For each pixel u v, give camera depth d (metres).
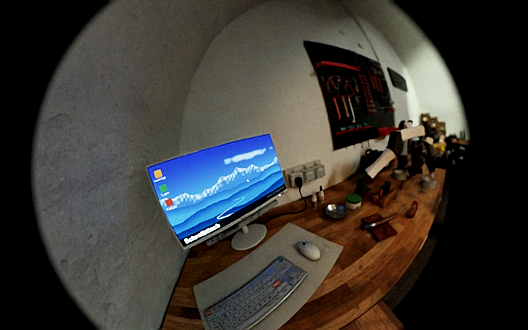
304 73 0.605
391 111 0.669
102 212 0.152
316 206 0.601
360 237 0.317
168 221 0.322
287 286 0.254
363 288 0.151
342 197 0.606
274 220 0.626
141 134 0.303
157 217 0.386
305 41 0.519
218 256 0.454
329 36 0.529
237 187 0.463
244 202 0.475
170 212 0.329
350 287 0.177
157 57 0.234
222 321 0.171
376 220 0.331
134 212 0.270
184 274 0.360
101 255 0.110
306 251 0.348
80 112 0.074
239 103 0.617
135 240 0.247
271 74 0.592
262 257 0.406
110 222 0.171
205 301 0.244
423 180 0.273
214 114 0.615
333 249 0.330
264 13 0.454
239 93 0.603
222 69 0.556
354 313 0.102
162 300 0.226
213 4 0.240
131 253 0.213
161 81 0.312
